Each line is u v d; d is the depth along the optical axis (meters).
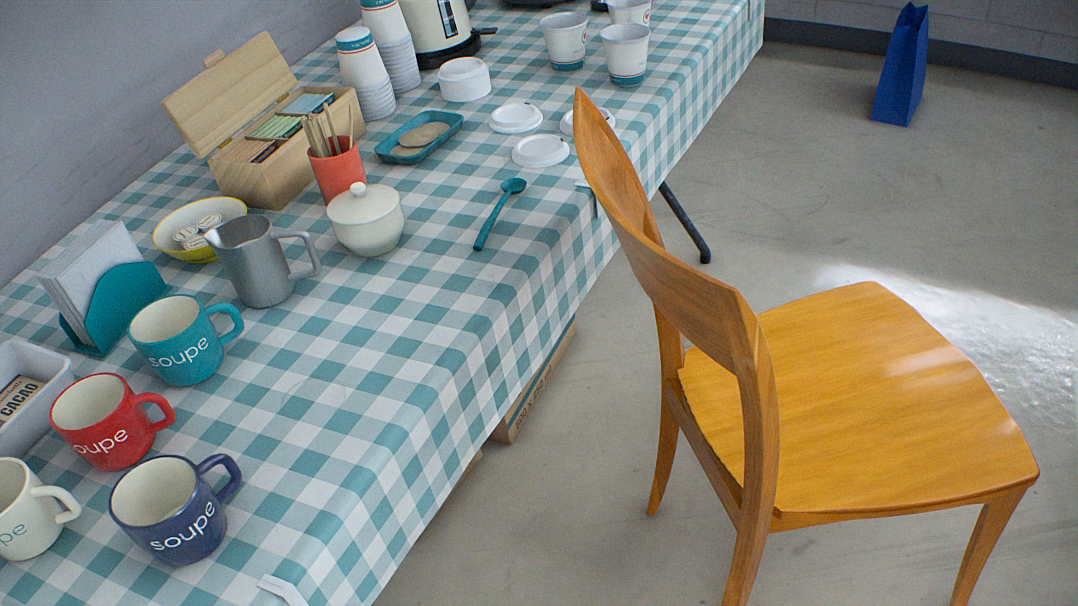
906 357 1.247
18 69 1.107
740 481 1.130
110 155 1.317
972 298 1.945
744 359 0.796
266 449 0.875
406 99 1.368
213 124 1.149
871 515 1.084
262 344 0.987
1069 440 1.641
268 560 0.782
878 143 2.432
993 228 2.113
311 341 0.979
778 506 1.096
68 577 0.796
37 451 0.918
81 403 0.881
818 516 1.092
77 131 1.242
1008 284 1.965
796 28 2.889
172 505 0.824
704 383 1.253
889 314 1.308
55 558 0.813
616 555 1.598
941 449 1.126
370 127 1.316
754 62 2.860
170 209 1.230
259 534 0.803
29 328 1.079
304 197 1.196
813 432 1.178
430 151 1.218
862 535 1.560
